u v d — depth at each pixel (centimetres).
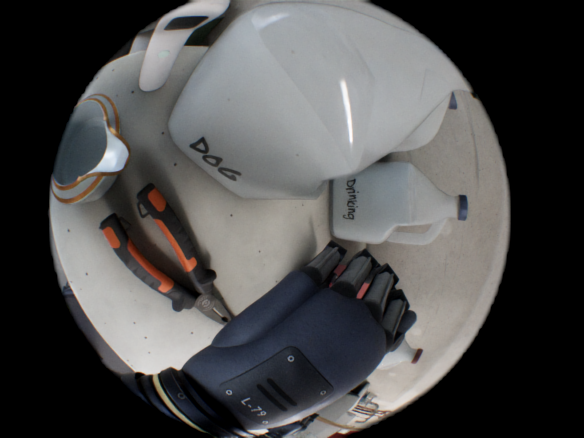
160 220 13.4
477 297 24.0
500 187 16.1
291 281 8.7
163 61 8.9
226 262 20.9
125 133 12.1
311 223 31.2
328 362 5.9
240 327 7.2
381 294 9.3
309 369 5.6
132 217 13.6
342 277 9.8
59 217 7.1
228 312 20.0
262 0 37.4
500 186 16.0
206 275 17.2
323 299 8.0
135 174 13.5
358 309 7.5
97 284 10.5
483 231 23.3
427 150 31.4
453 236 31.2
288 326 7.1
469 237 27.3
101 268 11.1
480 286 23.6
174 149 16.0
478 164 21.4
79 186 6.1
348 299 7.9
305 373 5.5
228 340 6.8
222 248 20.5
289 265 28.2
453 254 31.7
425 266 38.9
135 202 13.8
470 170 23.8
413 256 41.3
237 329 7.2
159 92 13.6
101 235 11.3
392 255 46.3
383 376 57.8
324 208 33.6
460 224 29.1
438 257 35.4
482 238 23.7
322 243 33.9
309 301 8.1
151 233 15.0
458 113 21.1
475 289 25.2
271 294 8.4
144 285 14.3
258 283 24.3
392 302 10.4
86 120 7.5
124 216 13.1
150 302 14.6
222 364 5.7
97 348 25.9
